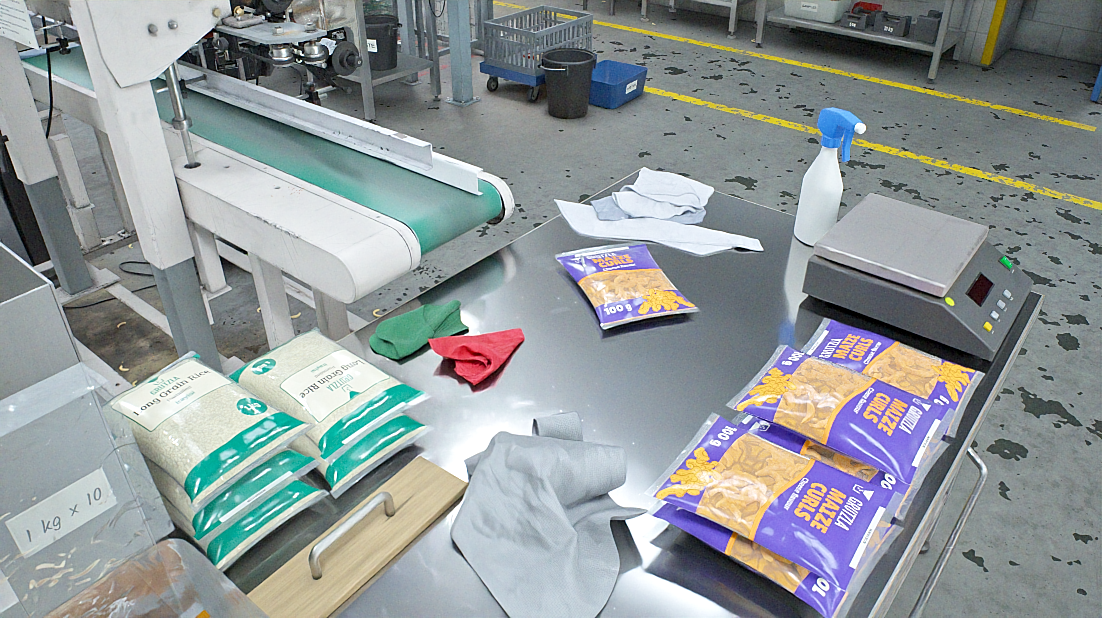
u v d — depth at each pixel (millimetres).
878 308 1361
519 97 4404
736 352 1322
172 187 1615
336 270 1367
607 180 3502
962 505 1938
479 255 2959
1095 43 4989
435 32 4170
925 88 4575
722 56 5062
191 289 1738
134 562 603
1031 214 3247
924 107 4306
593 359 1307
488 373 1252
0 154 1953
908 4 5068
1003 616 1674
